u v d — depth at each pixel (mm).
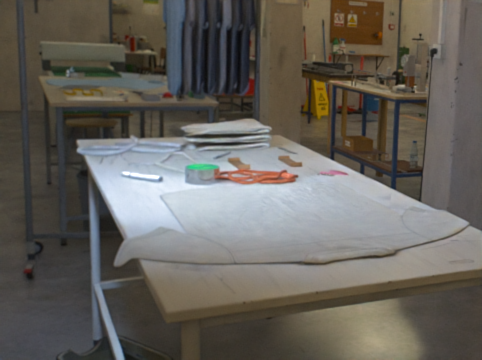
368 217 1913
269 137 2850
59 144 4055
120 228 1732
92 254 2873
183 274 1422
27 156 3700
